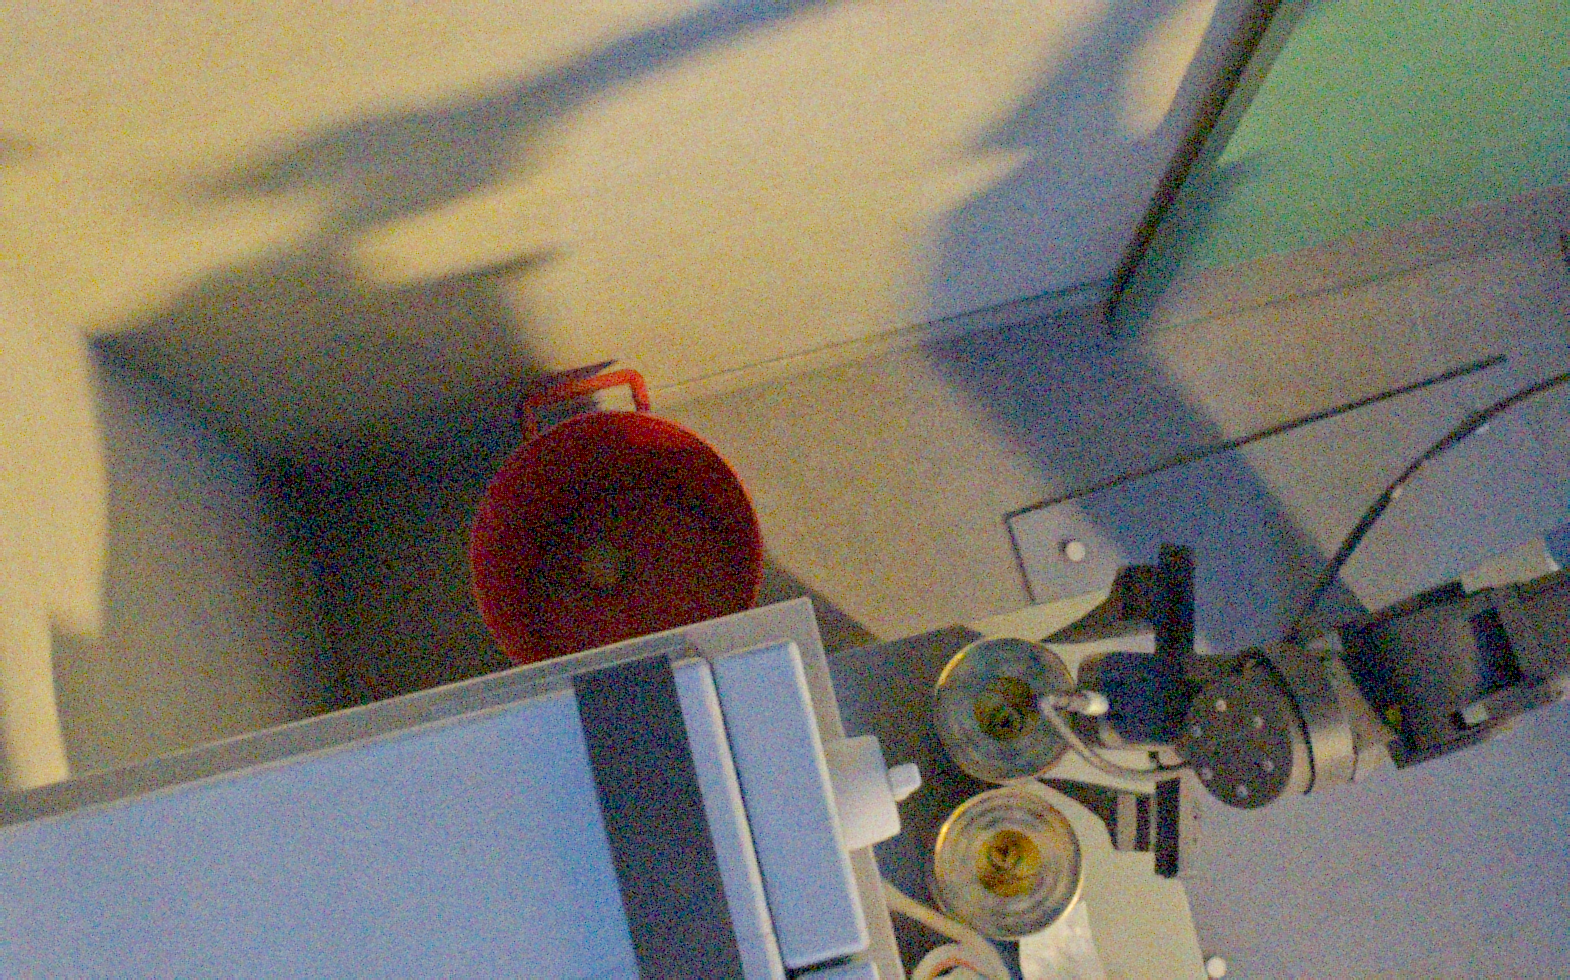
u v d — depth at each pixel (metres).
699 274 1.972
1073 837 1.348
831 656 1.486
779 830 0.868
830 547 2.403
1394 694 1.204
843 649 2.389
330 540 2.407
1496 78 1.770
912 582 2.398
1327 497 2.395
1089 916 1.463
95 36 1.220
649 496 2.405
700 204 1.776
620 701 0.871
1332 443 2.402
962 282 2.232
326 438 2.223
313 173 1.502
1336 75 1.657
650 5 1.364
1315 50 1.586
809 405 2.424
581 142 1.570
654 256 1.885
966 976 0.990
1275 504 2.394
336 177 1.520
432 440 2.342
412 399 2.155
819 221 1.902
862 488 2.411
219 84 1.323
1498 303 2.434
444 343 1.989
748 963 0.860
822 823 0.868
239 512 2.119
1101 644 1.486
